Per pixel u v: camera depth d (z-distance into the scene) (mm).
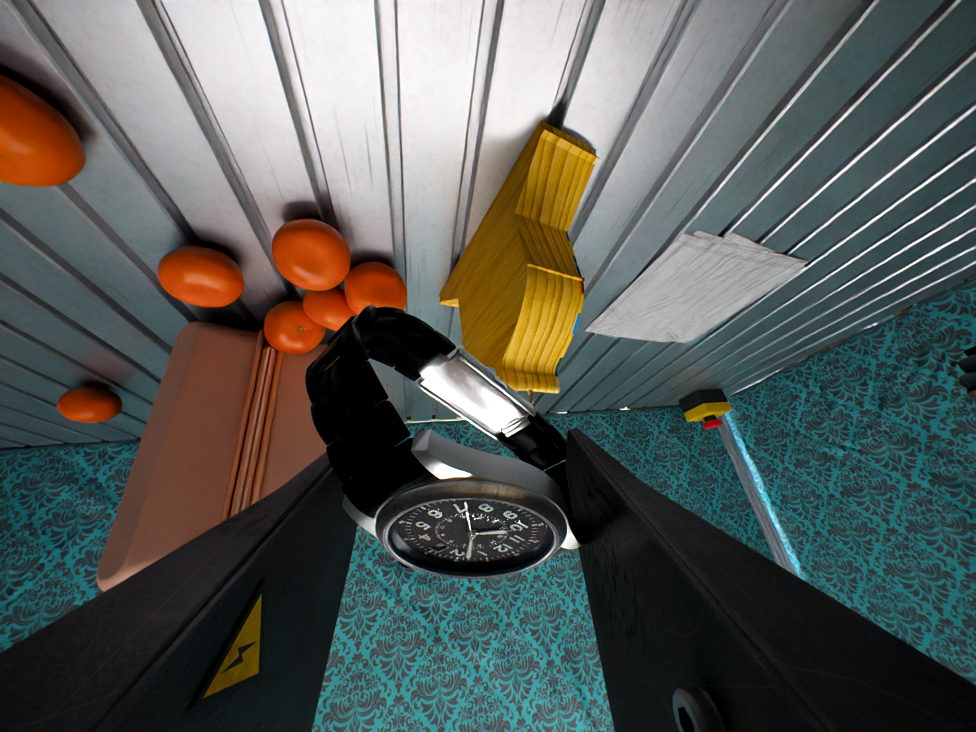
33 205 228
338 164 230
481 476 59
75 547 533
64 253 262
